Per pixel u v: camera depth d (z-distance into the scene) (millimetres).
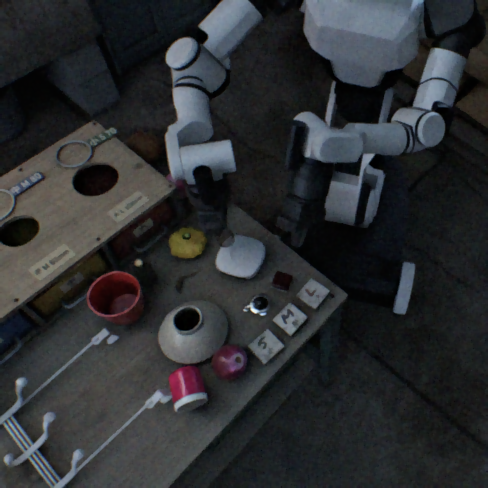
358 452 1944
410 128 1248
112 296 1315
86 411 1196
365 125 1209
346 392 2046
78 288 1301
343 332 2164
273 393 1819
